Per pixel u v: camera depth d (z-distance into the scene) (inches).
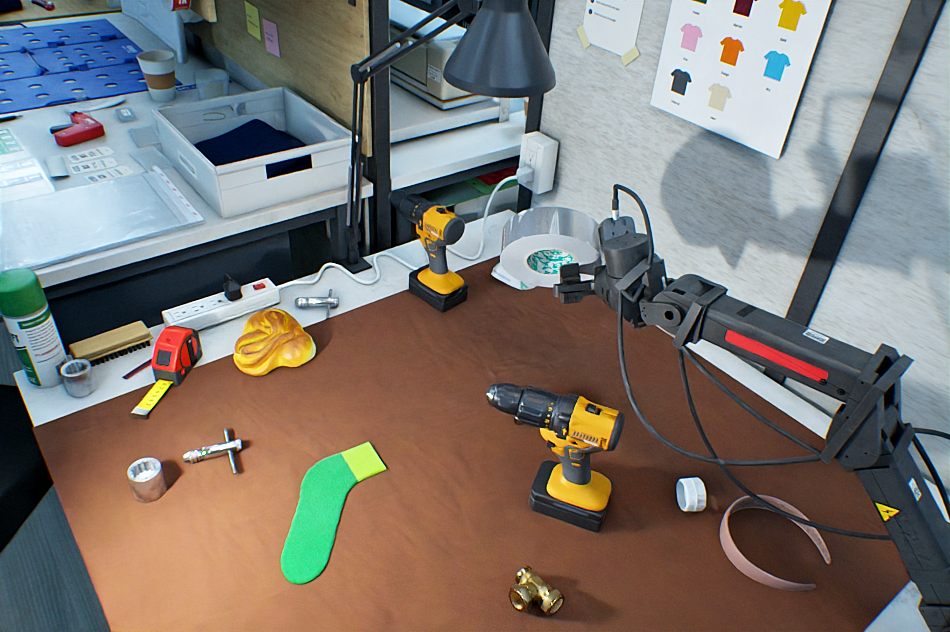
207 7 50.51
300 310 56.36
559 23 59.23
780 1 43.78
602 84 57.72
